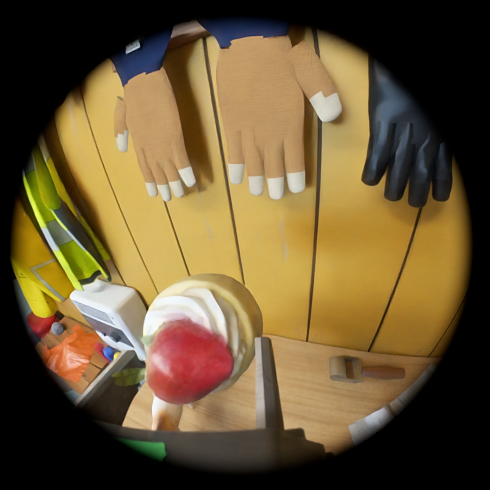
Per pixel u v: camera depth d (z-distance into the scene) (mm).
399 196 206
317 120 251
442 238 263
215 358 93
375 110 182
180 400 90
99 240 575
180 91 282
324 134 254
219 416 364
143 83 237
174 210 411
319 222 321
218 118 290
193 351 93
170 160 287
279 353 467
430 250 279
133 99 255
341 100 226
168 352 92
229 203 363
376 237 301
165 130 263
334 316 416
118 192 440
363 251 320
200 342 96
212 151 318
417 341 375
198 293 115
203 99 279
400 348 401
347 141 249
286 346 480
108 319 580
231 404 382
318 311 424
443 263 279
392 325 377
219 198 360
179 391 87
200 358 92
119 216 483
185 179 295
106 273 578
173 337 96
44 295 684
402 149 185
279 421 61
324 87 184
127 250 547
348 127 240
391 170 200
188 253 465
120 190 434
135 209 449
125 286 654
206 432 50
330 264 354
